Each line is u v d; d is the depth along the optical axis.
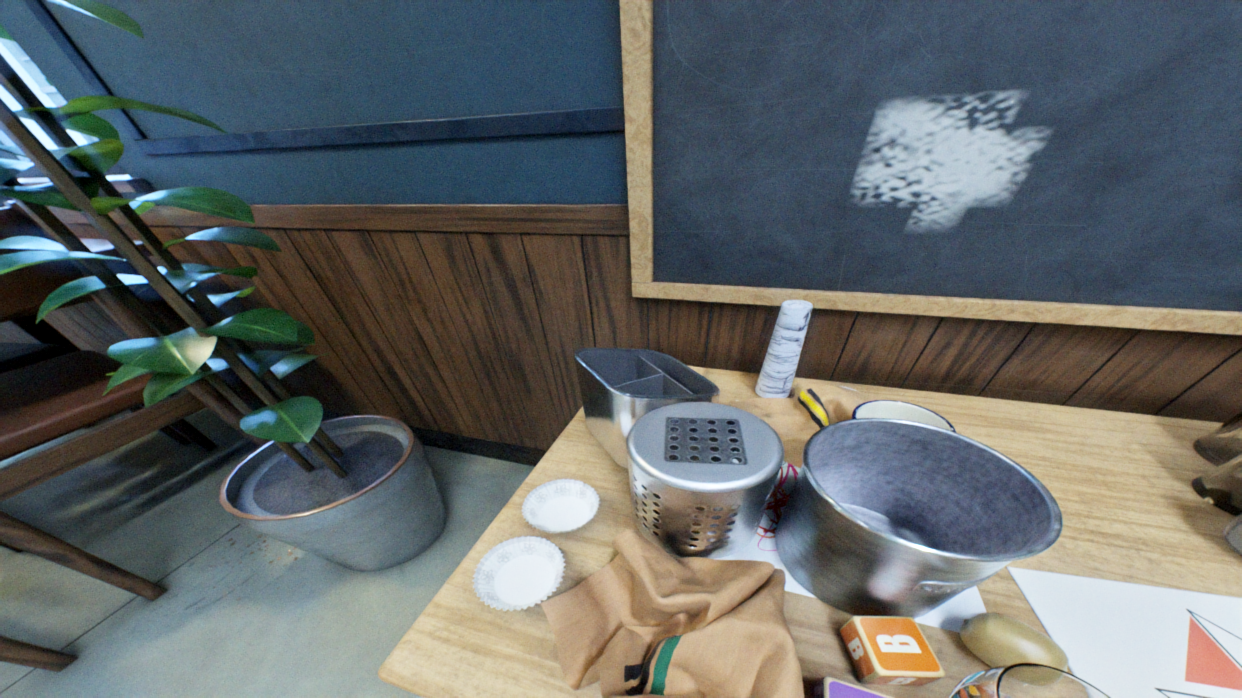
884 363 0.598
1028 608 0.315
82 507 1.047
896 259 0.488
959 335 0.539
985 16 0.339
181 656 0.723
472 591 0.345
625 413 0.393
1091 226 0.415
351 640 0.735
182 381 0.566
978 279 0.478
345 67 0.522
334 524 0.667
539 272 0.658
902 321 0.547
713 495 0.285
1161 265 0.421
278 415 0.554
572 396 0.856
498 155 0.546
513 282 0.687
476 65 0.479
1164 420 0.502
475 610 0.331
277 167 0.661
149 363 0.463
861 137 0.417
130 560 0.902
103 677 0.699
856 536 0.254
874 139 0.415
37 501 1.072
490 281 0.700
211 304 0.563
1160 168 0.372
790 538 0.329
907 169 0.425
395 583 0.828
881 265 0.497
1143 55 0.330
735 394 0.590
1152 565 0.341
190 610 0.796
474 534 0.925
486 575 0.348
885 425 0.327
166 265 0.518
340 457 0.793
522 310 0.726
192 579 0.855
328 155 0.619
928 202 0.440
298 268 0.816
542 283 0.672
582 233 0.585
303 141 0.608
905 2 0.346
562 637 0.286
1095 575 0.336
